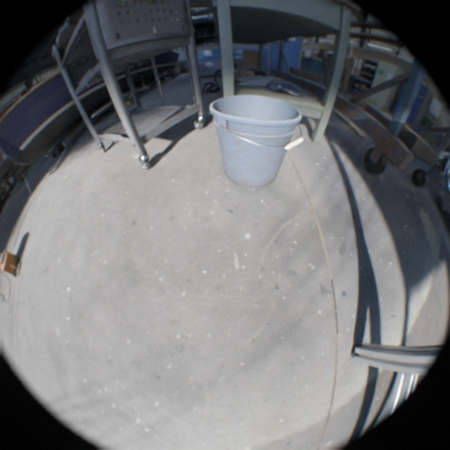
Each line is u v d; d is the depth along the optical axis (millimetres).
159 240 424
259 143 330
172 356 259
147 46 230
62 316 277
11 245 467
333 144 662
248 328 291
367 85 2165
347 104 522
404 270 268
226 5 136
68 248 426
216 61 2060
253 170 421
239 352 262
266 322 294
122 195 539
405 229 349
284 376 212
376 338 193
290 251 380
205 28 1593
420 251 274
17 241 482
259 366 237
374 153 456
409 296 210
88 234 454
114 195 545
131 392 183
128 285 356
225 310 318
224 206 469
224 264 377
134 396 176
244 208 460
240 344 272
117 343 264
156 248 411
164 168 595
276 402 170
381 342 177
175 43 287
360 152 639
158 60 1638
